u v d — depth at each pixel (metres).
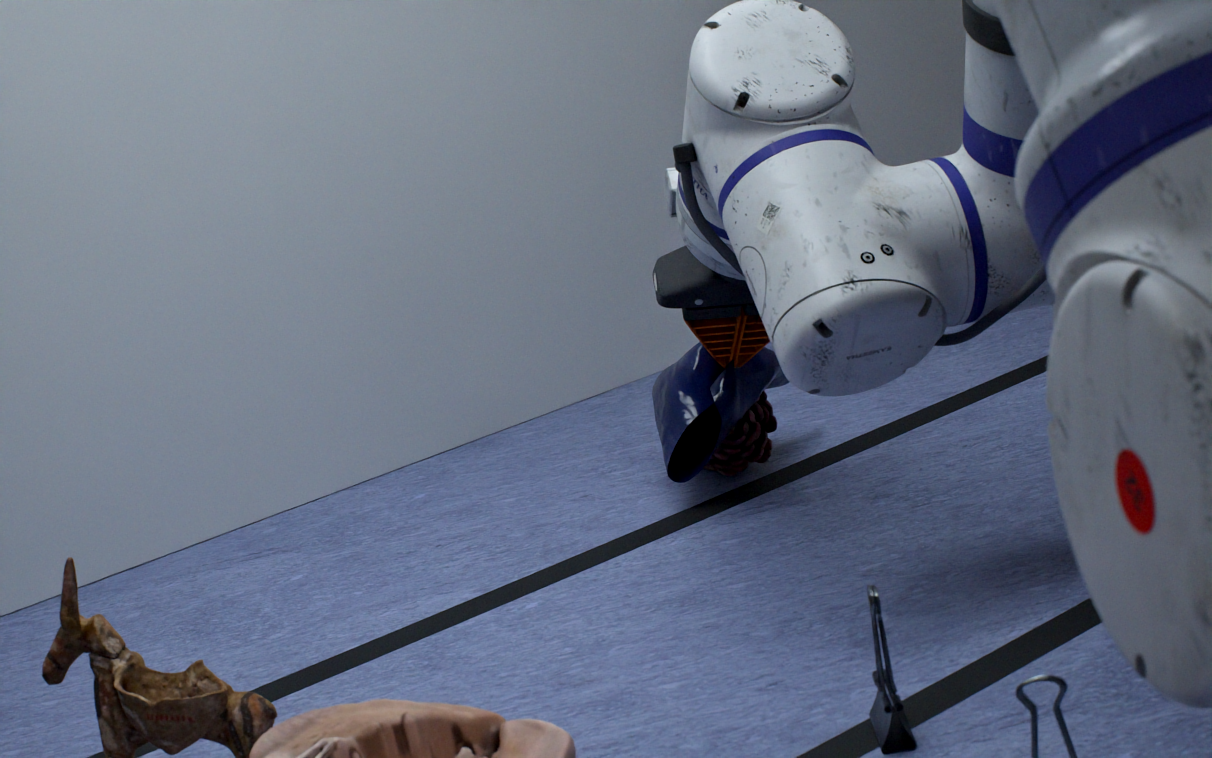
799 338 1.336
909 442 1.751
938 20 2.333
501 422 1.997
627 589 1.526
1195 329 0.743
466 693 1.386
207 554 1.773
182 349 1.787
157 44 1.756
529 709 1.343
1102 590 0.846
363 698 1.406
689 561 1.562
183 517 1.796
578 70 2.030
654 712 1.306
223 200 1.804
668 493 1.728
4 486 1.693
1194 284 0.759
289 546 1.757
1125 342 0.783
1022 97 1.321
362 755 1.140
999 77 1.322
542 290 2.018
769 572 1.511
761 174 1.380
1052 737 1.175
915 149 2.320
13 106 1.680
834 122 1.396
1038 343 1.980
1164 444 0.769
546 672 1.398
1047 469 1.624
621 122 2.066
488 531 1.710
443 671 1.430
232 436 1.822
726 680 1.335
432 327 1.943
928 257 1.354
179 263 1.781
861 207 1.356
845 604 1.426
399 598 1.588
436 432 1.952
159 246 1.769
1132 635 0.827
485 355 1.981
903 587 1.438
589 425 1.965
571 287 2.039
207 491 1.809
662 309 2.110
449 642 1.481
